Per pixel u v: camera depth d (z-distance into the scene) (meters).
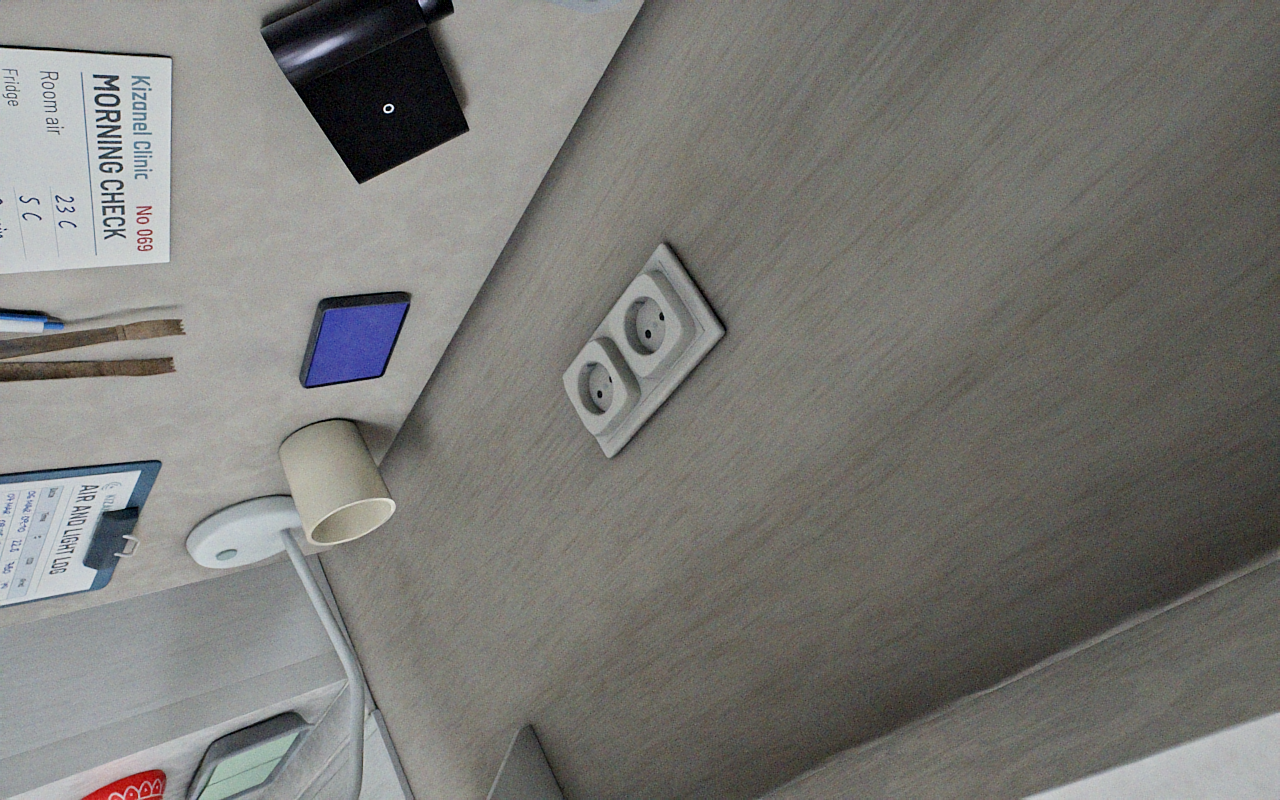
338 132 0.467
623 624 0.653
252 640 0.981
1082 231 0.380
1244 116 0.332
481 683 0.824
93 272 0.503
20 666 0.849
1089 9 0.367
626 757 0.672
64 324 0.525
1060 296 0.390
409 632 0.924
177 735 0.885
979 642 0.441
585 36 0.537
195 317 0.576
